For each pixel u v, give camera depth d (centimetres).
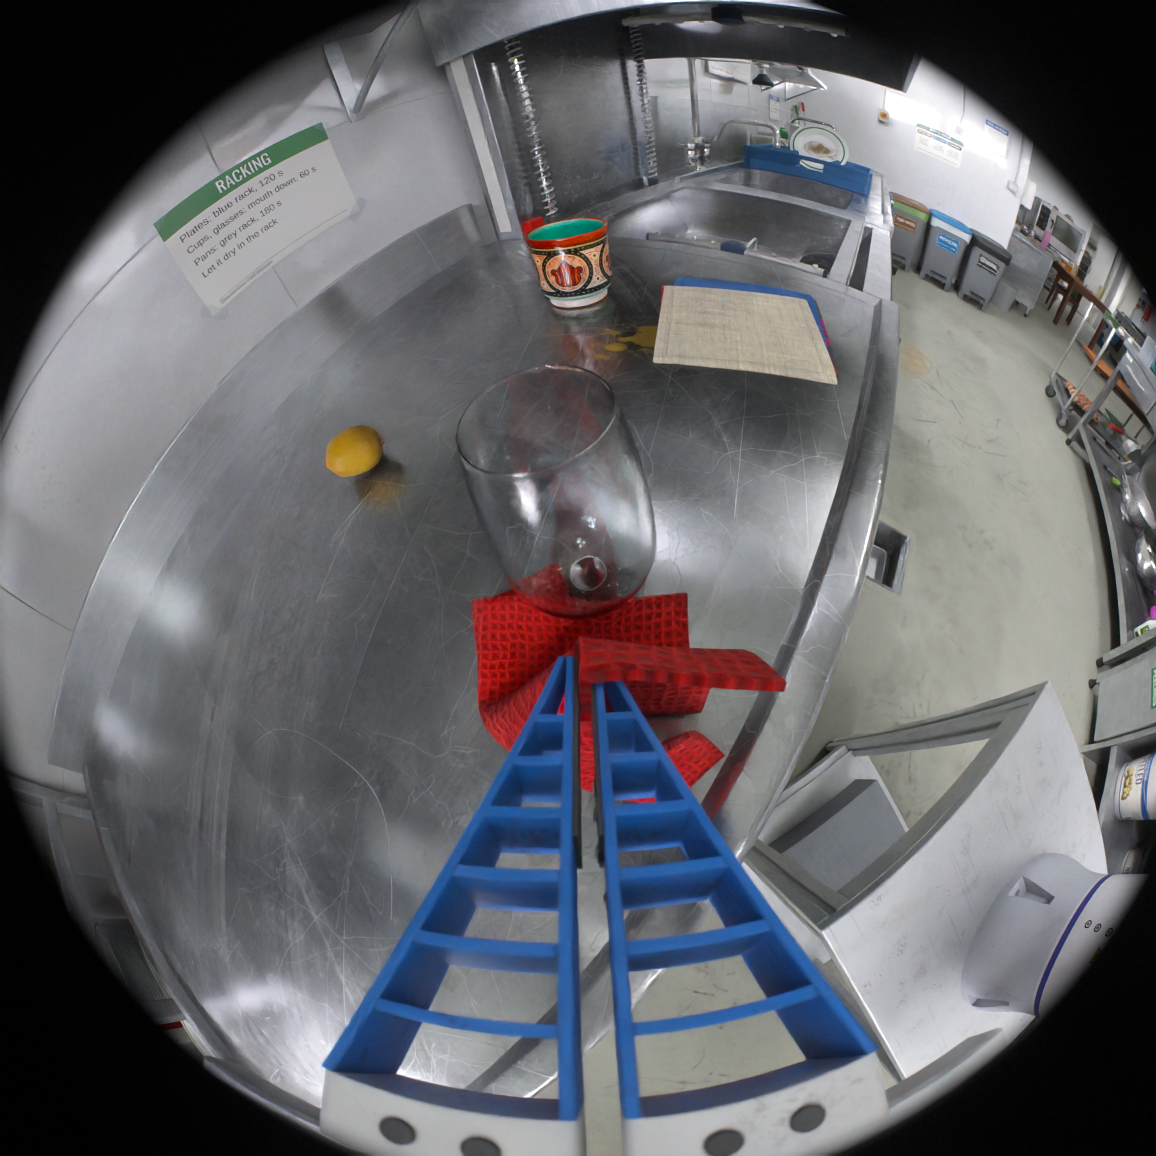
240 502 35.9
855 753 74.8
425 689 23.5
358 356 44.6
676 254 45.4
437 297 48.8
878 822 60.6
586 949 16.1
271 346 38.0
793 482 26.3
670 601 22.0
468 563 26.9
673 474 27.7
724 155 100.8
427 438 33.3
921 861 22.9
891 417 25.7
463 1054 12.5
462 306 45.3
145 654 29.4
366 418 36.8
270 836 19.9
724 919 5.1
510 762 7.0
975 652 91.7
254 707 24.5
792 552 24.1
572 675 9.5
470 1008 14.4
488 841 6.0
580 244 31.9
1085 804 17.7
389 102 23.9
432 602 26.0
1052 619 87.6
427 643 24.8
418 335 43.5
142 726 25.2
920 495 117.2
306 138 20.0
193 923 15.3
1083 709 70.1
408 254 47.7
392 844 19.5
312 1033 11.9
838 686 97.0
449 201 47.7
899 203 151.2
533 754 8.1
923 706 89.4
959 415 131.5
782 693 19.2
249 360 36.1
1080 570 90.7
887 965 18.9
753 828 16.4
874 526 22.1
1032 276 140.0
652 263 44.3
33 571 13.8
